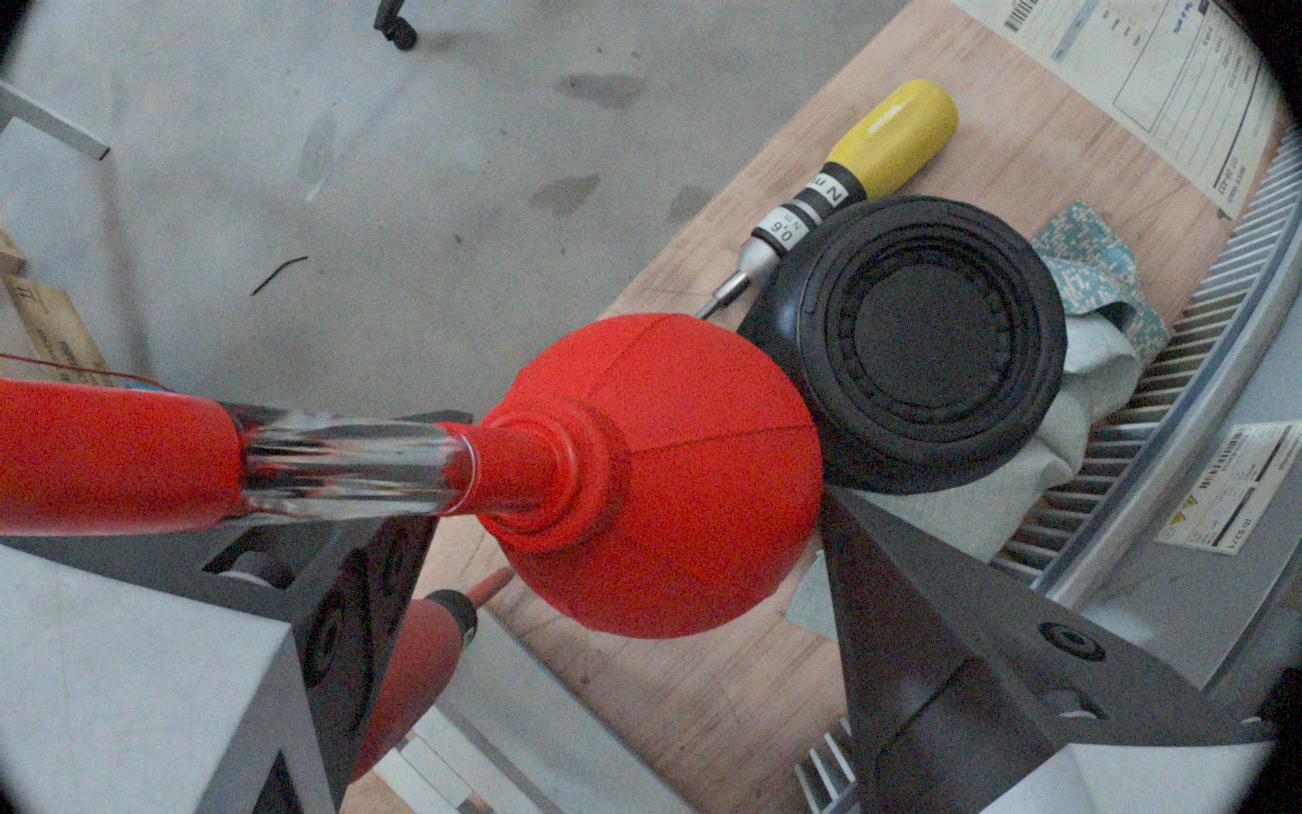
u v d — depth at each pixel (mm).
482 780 234
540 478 65
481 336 1153
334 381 1164
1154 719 57
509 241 1162
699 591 90
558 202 1162
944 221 145
